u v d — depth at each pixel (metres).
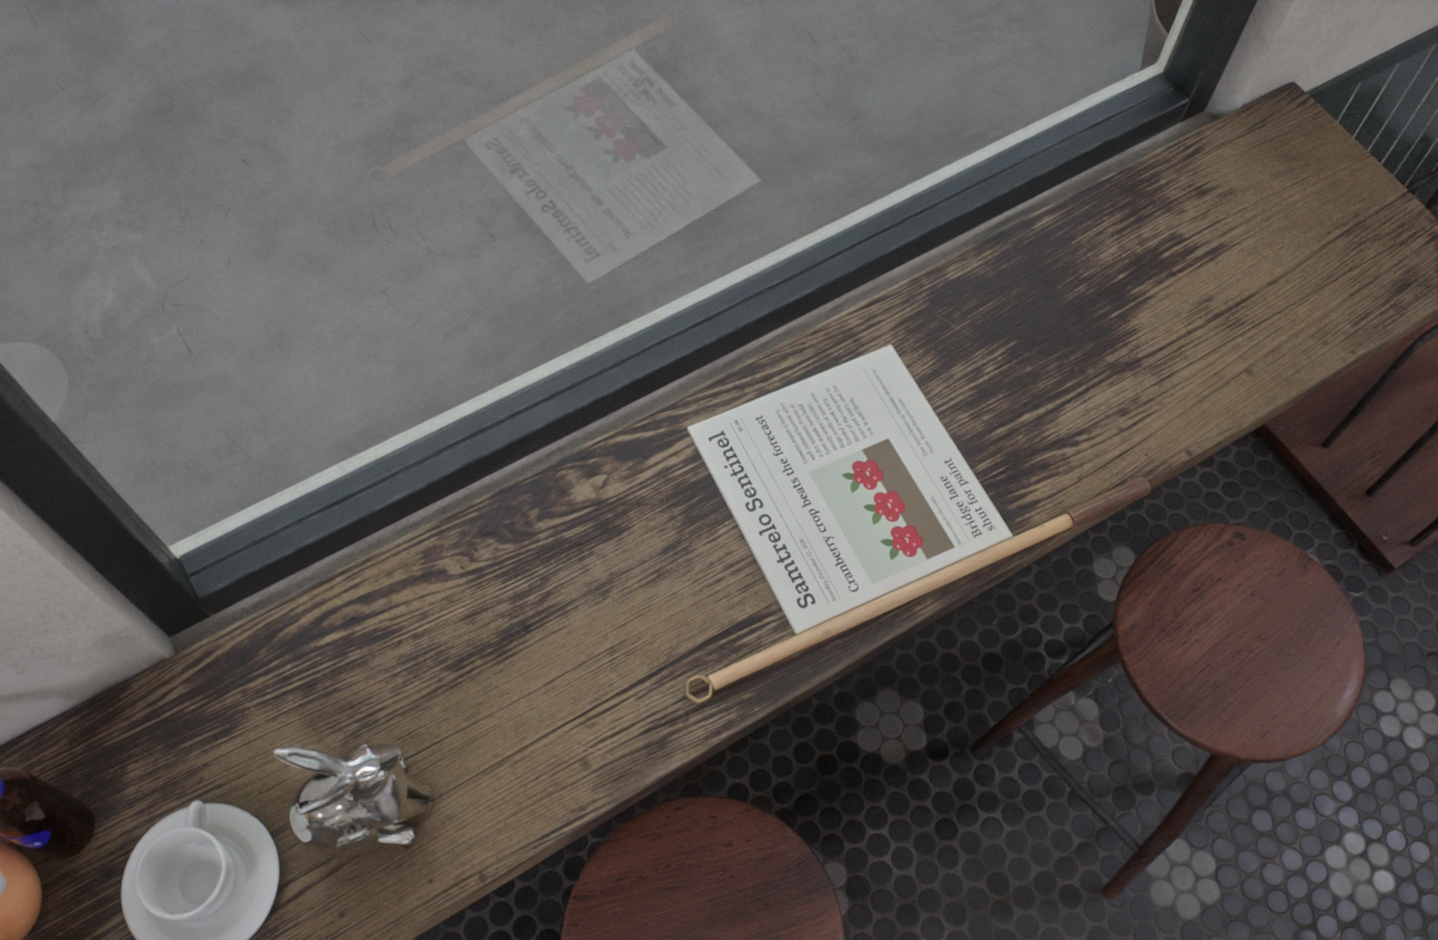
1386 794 2.247
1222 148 1.678
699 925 1.498
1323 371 1.521
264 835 1.229
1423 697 2.331
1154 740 2.283
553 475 1.432
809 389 1.485
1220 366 1.521
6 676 1.193
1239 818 2.223
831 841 2.188
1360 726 2.304
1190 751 2.276
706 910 1.505
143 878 1.165
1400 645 2.378
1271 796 2.242
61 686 1.261
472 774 1.276
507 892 2.137
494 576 1.374
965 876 2.167
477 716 1.303
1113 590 2.415
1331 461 2.516
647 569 1.382
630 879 1.517
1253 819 2.222
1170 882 2.170
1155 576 1.712
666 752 1.290
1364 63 1.835
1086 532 2.469
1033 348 1.526
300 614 1.349
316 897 1.219
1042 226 1.611
